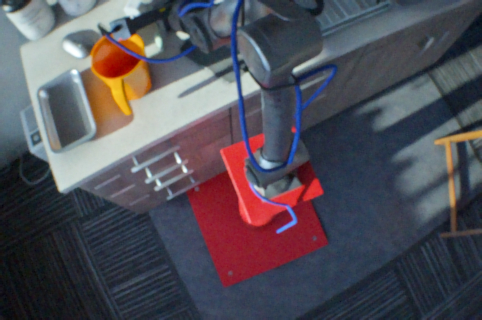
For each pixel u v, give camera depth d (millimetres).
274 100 463
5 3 750
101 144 838
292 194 806
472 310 1590
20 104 1396
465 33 1990
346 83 1337
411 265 1656
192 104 864
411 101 1857
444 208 1721
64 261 1637
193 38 589
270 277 1640
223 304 1607
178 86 875
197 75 882
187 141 1068
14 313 1555
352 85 1404
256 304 1609
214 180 1731
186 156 1189
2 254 1629
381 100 1854
